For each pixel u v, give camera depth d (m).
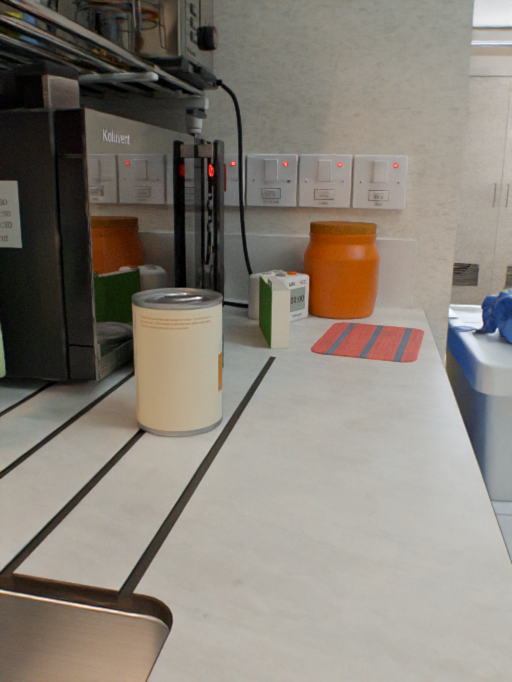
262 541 0.343
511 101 5.179
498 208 5.418
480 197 5.427
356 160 0.964
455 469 0.433
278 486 0.406
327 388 0.605
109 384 0.607
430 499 0.391
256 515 0.370
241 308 0.987
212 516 0.368
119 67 0.733
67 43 0.608
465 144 5.342
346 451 0.462
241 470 0.429
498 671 0.248
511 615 0.282
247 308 0.987
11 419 0.513
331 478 0.418
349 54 0.935
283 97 0.971
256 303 0.894
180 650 0.260
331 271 0.894
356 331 0.834
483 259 5.553
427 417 0.531
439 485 0.410
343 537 0.348
